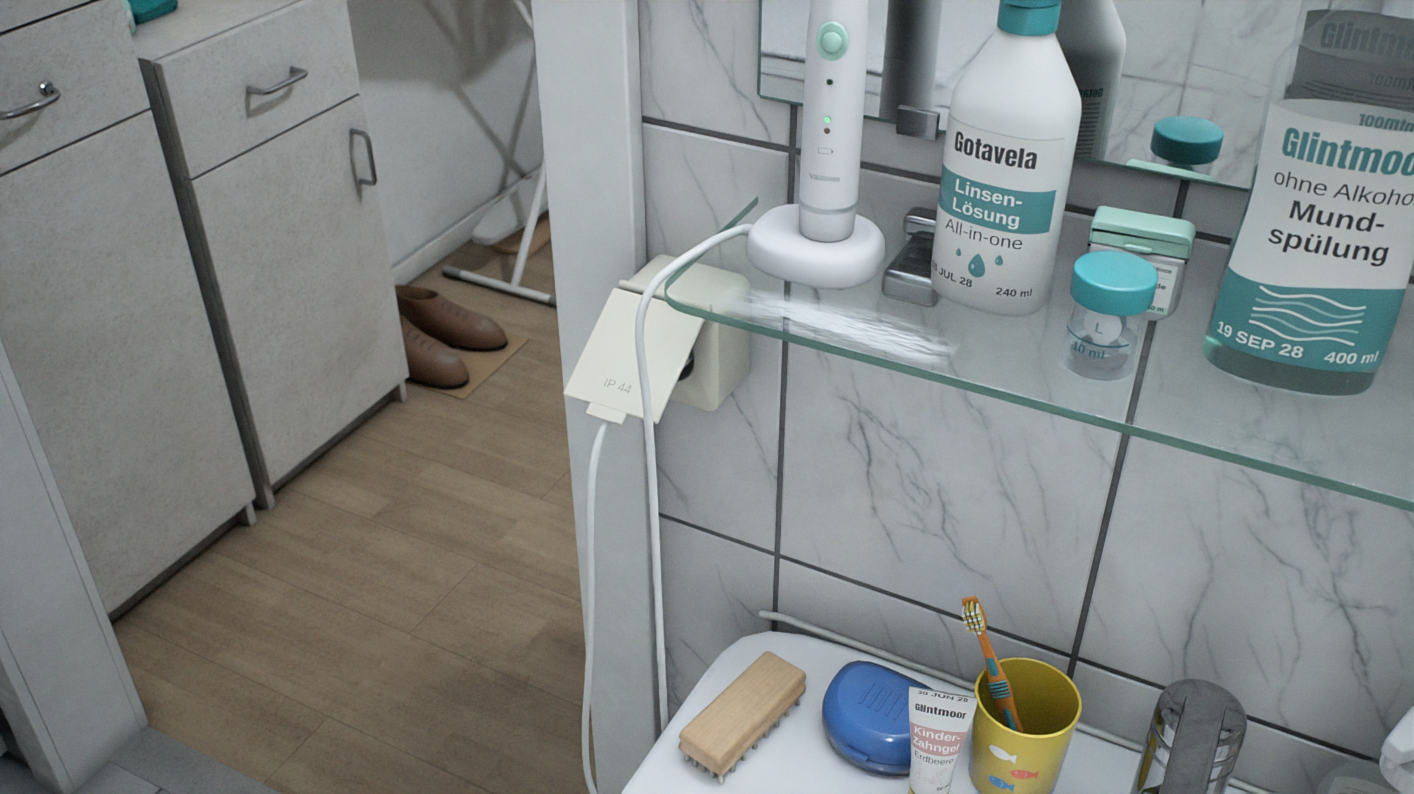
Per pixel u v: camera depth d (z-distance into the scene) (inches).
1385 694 27.64
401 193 113.77
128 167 71.43
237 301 81.66
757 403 31.88
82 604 68.06
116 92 69.43
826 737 31.84
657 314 28.66
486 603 83.14
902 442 30.34
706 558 35.84
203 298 81.24
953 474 30.11
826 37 22.43
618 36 27.41
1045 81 21.51
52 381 70.70
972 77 22.13
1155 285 21.23
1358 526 25.88
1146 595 29.29
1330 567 26.67
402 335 103.68
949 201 23.41
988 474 29.62
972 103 22.15
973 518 30.52
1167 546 28.32
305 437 91.17
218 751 73.38
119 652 71.37
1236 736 26.19
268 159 80.79
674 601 37.51
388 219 113.11
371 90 106.65
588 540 29.51
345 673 78.22
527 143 129.63
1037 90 21.54
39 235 67.53
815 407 31.05
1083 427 27.73
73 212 69.02
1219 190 23.67
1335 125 19.18
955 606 32.28
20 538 63.37
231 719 75.31
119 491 77.10
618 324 28.82
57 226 68.36
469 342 107.15
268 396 86.59
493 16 118.92
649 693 39.41
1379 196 19.54
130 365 75.29
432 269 119.48
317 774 72.01
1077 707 29.38
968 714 28.18
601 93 28.41
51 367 70.40
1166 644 29.75
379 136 109.09
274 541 88.23
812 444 31.73
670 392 27.78
